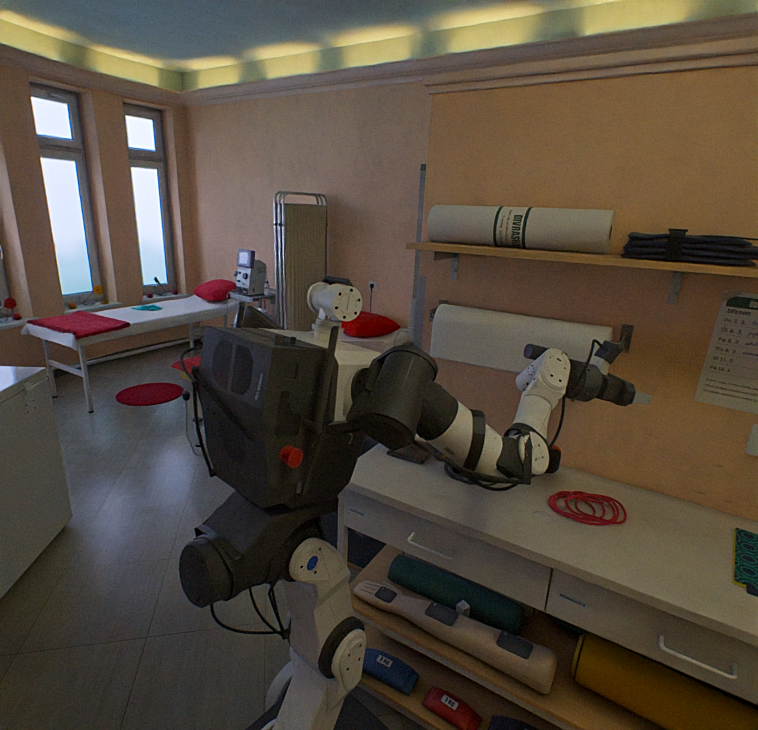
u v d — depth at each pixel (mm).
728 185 1163
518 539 1181
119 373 4780
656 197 1244
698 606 998
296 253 4251
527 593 1205
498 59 3389
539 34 3307
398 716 1635
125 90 4691
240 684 1721
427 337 1692
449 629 1409
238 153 4963
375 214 4305
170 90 4940
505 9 3233
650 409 1374
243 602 2076
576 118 1295
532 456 871
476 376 1631
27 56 3851
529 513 1286
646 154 1233
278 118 4600
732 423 1278
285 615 2019
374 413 742
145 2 3343
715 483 1333
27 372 2207
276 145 4688
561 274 1411
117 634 1900
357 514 1447
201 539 872
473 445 824
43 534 2293
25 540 2161
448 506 1302
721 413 1286
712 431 1307
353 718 1428
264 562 890
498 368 1428
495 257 1499
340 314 906
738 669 988
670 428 1359
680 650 1041
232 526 898
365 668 1632
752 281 1184
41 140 4328
